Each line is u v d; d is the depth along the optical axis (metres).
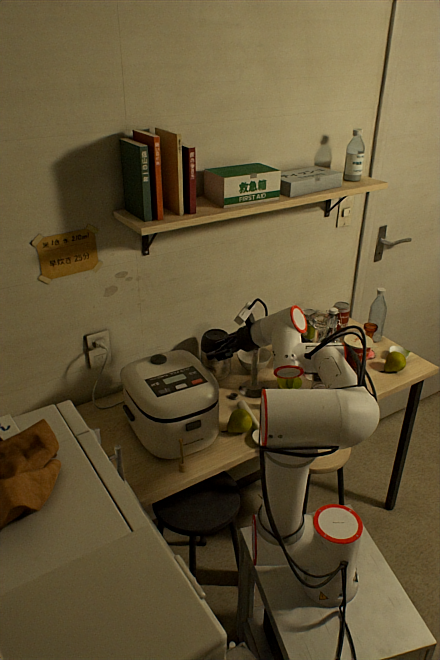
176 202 1.439
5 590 0.705
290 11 1.525
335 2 1.592
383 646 1.235
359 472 2.446
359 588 1.363
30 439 0.865
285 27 1.537
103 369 1.598
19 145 1.287
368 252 2.138
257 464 2.350
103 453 0.936
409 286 2.411
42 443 0.867
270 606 1.319
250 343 1.515
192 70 1.441
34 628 0.523
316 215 1.914
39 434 0.869
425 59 1.886
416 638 1.252
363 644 1.239
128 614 0.536
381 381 1.821
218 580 1.962
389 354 1.862
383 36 1.741
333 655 1.216
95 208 1.456
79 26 1.249
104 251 1.525
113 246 1.533
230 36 1.459
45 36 1.220
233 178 1.480
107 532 0.787
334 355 1.324
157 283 1.668
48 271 1.457
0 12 1.156
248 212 1.515
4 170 1.292
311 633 1.260
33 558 0.748
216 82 1.493
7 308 1.440
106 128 1.382
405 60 1.837
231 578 1.970
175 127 1.483
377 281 2.269
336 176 1.692
